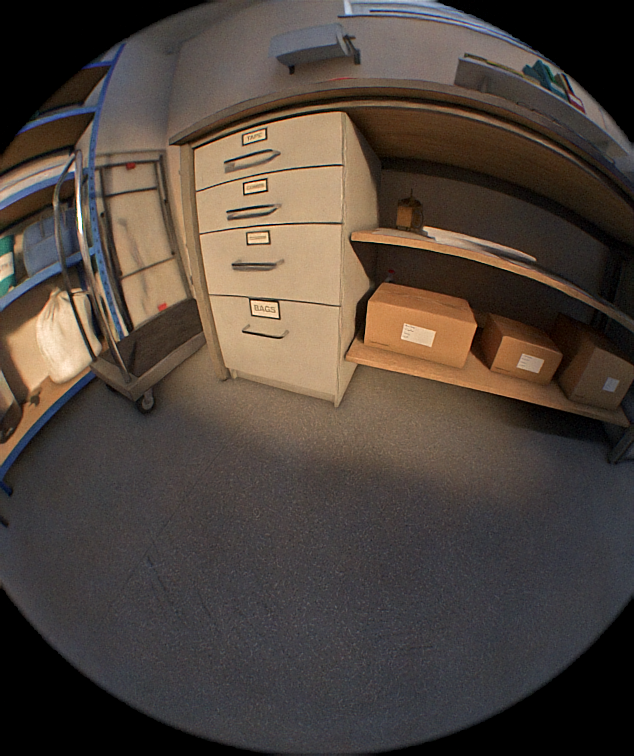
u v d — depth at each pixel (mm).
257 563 380
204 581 327
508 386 541
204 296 666
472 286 932
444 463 574
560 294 726
